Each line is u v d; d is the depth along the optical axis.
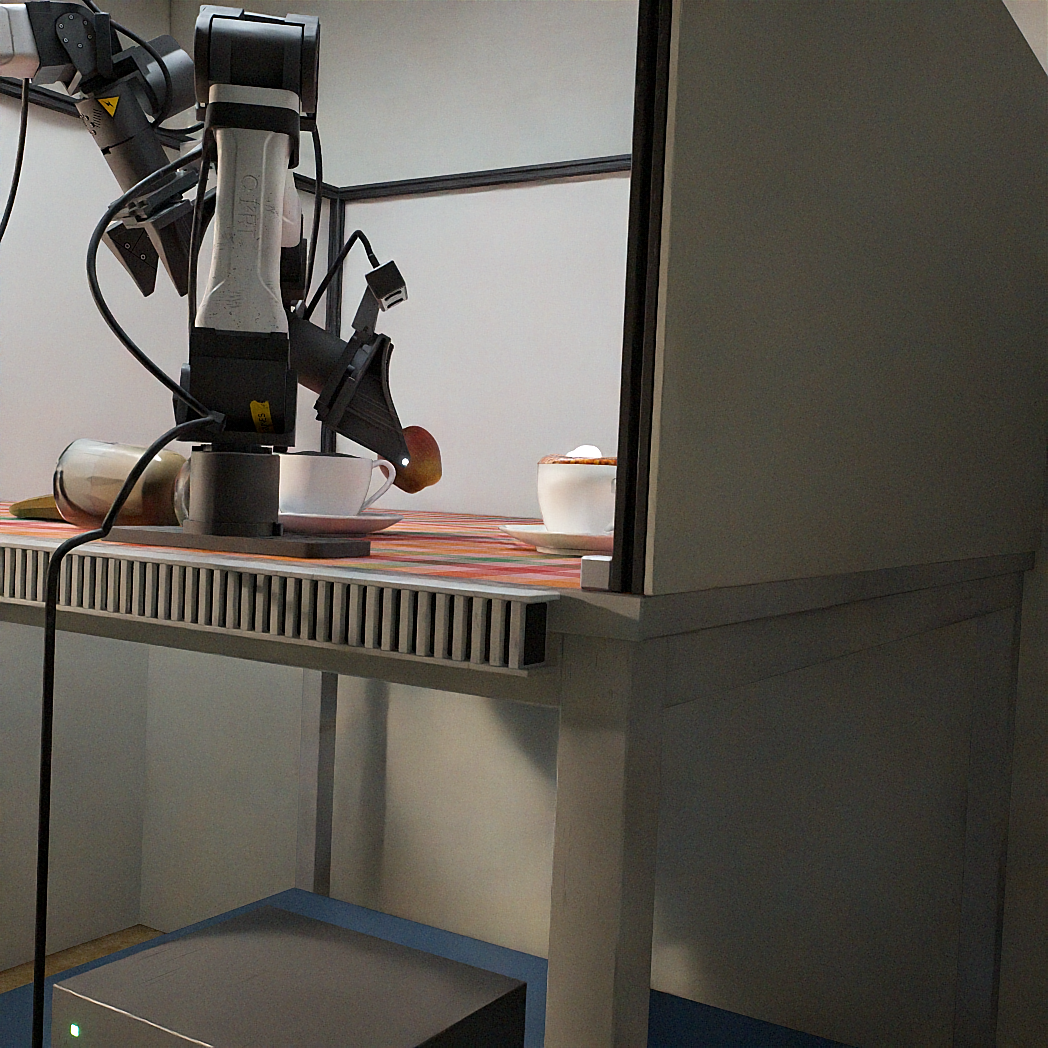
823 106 0.828
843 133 0.864
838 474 0.897
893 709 1.763
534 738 2.088
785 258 0.786
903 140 0.984
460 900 2.173
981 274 1.229
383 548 0.975
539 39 2.072
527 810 2.096
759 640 0.829
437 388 2.088
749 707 1.880
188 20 2.523
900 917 1.760
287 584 0.753
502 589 0.688
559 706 0.699
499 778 2.127
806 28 0.793
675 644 0.719
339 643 0.731
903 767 1.756
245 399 0.881
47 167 1.703
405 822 2.237
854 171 0.888
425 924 2.215
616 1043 0.685
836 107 0.849
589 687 0.687
